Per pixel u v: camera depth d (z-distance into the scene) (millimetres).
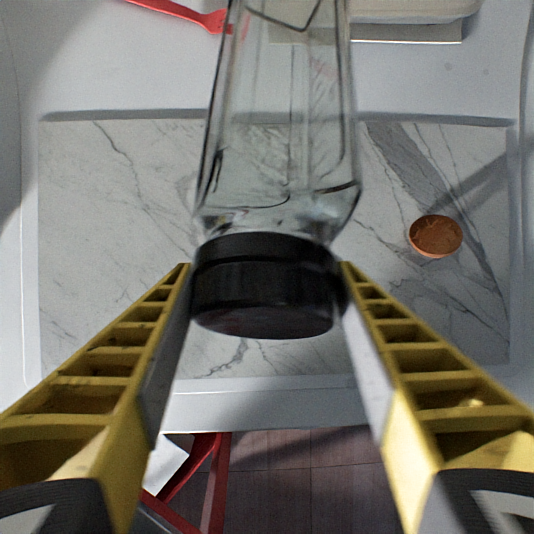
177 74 365
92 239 357
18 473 63
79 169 356
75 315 355
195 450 986
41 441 60
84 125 357
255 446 1216
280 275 92
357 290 100
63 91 357
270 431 1220
